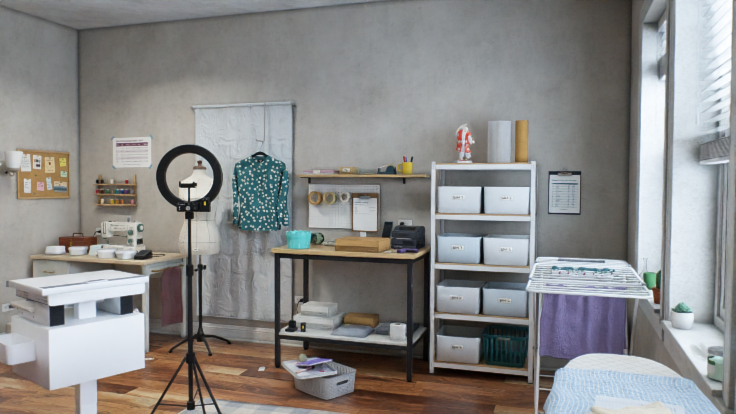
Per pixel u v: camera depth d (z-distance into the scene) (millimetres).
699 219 2473
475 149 4631
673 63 2505
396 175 4624
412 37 4754
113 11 5131
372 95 4871
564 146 4431
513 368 4225
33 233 5306
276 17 5109
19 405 3717
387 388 4089
